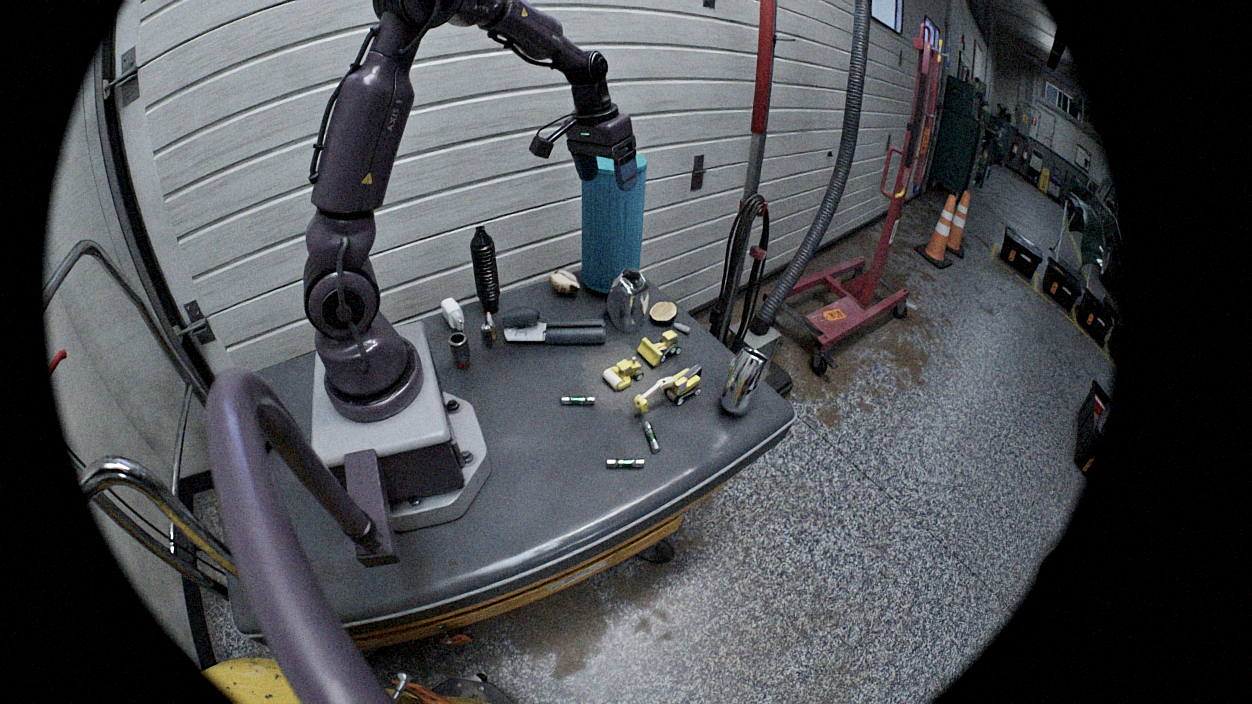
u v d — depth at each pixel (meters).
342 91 0.308
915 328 1.606
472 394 0.704
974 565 0.636
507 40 0.434
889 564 0.768
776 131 1.462
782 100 1.397
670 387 0.690
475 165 0.941
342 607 0.368
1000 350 1.408
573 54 0.507
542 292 0.947
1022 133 5.498
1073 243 2.882
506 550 0.479
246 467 0.096
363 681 0.055
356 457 0.390
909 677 0.435
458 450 0.467
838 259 2.110
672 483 0.567
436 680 0.606
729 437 0.629
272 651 0.051
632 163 0.634
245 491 0.088
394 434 0.420
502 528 0.505
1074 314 1.570
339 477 0.404
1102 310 1.283
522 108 0.930
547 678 0.644
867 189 2.247
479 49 0.802
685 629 0.743
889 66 1.790
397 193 0.869
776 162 1.551
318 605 0.071
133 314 0.586
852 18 1.403
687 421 0.659
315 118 0.683
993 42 4.514
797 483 1.062
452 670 0.637
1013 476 0.833
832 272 1.719
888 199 2.597
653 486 0.563
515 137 0.959
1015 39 4.521
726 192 1.469
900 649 0.528
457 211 0.973
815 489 1.035
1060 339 1.383
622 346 0.807
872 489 0.992
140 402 0.653
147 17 0.313
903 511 0.898
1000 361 1.345
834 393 1.339
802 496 1.023
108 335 0.536
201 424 0.817
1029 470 0.816
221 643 0.467
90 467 0.100
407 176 0.864
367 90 0.304
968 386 1.261
